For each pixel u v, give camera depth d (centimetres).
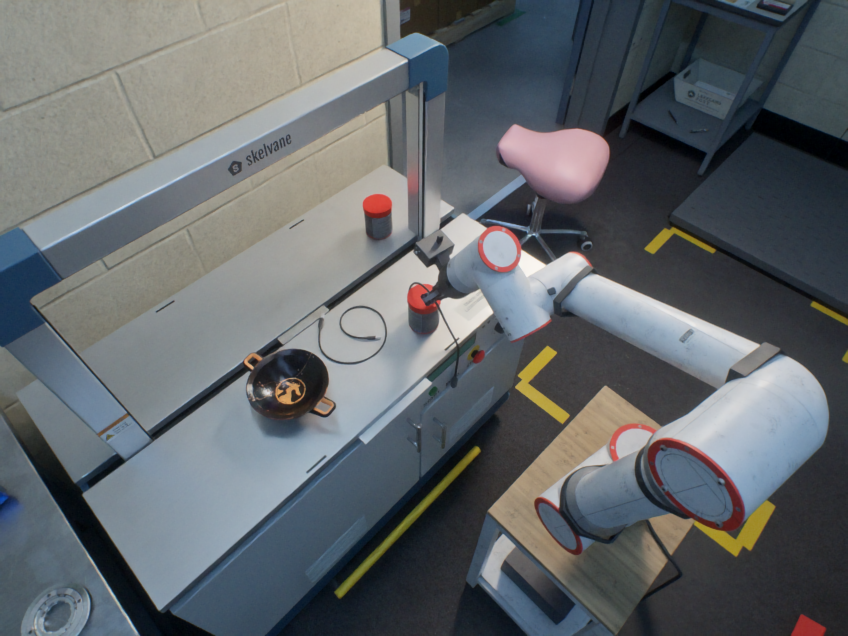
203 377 120.0
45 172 105.3
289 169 150.4
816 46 271.1
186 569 96.2
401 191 158.1
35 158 102.6
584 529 91.3
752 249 244.0
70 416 114.3
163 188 81.0
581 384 211.0
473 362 138.3
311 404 109.5
